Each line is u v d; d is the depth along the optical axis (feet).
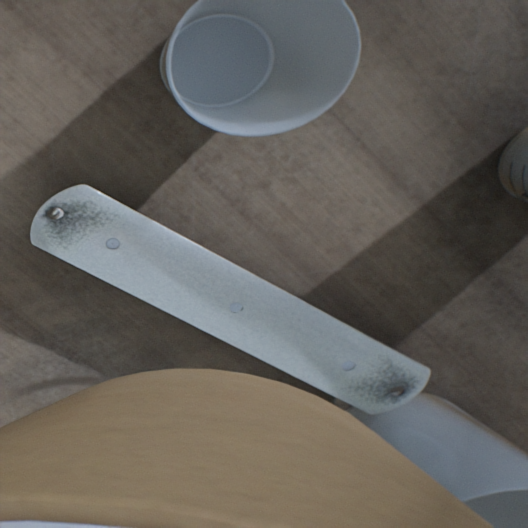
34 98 0.807
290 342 0.871
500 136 0.815
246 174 0.843
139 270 0.825
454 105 0.800
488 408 0.993
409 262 0.891
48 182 0.853
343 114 0.808
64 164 0.842
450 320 0.929
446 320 0.929
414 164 0.833
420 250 0.884
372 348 0.874
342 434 0.176
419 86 0.791
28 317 0.941
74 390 0.994
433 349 0.950
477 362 0.958
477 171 0.835
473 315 0.925
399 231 0.872
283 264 0.897
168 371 0.262
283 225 0.872
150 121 0.816
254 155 0.832
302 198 0.855
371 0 0.751
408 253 0.886
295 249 0.887
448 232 0.872
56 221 0.797
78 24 0.769
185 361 0.968
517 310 0.920
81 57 0.785
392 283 0.906
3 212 0.872
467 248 0.881
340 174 0.840
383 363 0.884
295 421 0.173
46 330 0.950
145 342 0.955
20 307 0.934
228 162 0.837
